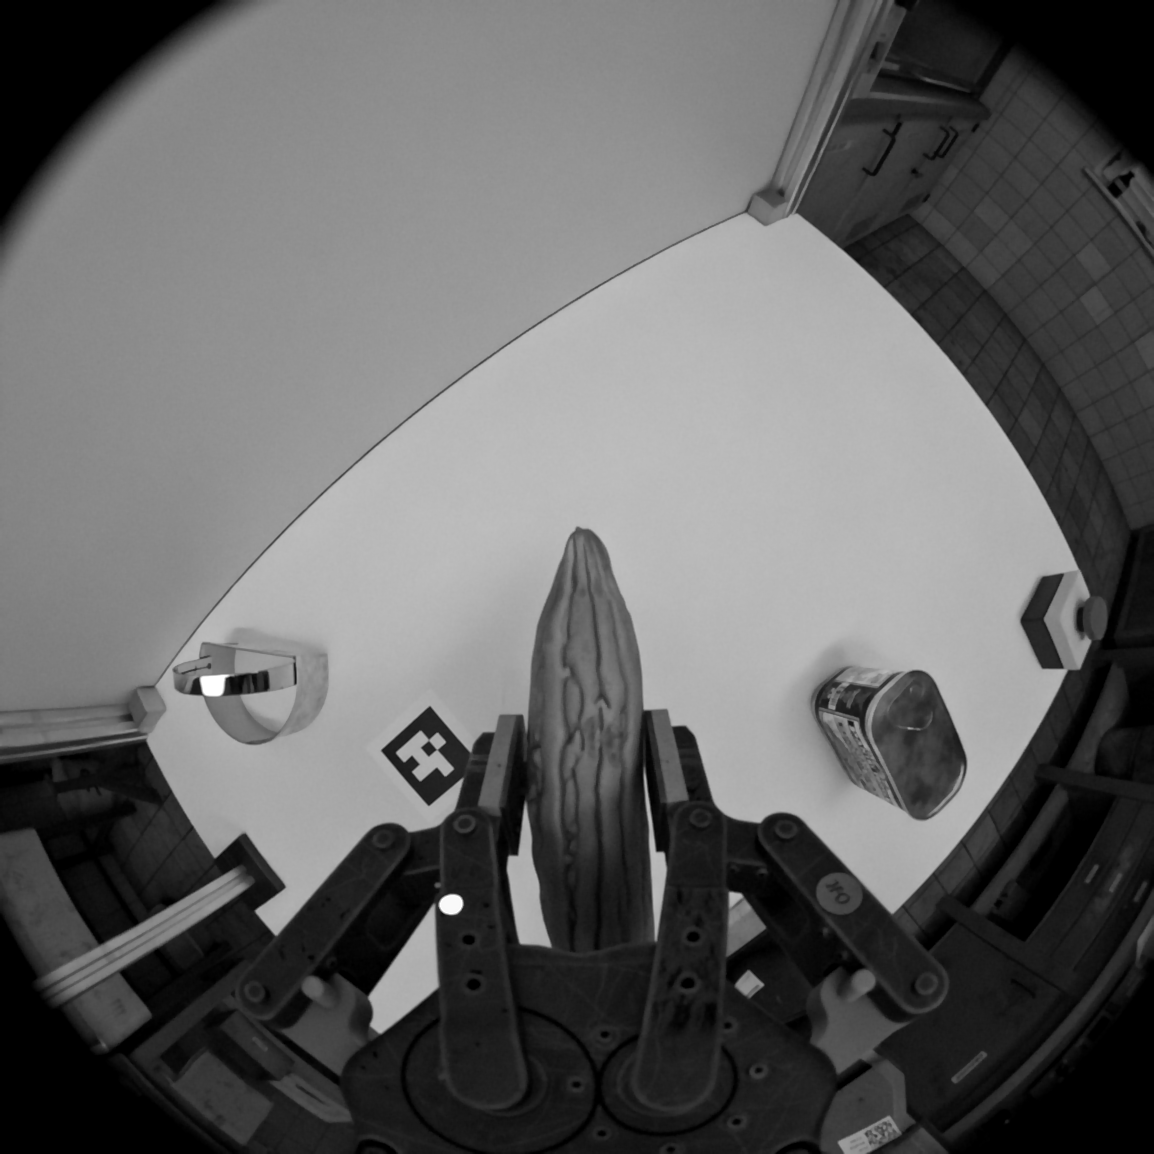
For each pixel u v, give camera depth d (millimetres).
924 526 326
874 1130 71
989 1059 330
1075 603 265
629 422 333
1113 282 646
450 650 312
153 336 122
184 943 984
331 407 260
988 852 1102
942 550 323
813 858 78
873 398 339
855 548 323
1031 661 312
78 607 172
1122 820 568
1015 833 1106
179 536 228
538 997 57
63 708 191
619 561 320
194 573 265
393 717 306
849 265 358
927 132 646
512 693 309
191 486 210
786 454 331
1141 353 710
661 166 248
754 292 350
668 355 340
